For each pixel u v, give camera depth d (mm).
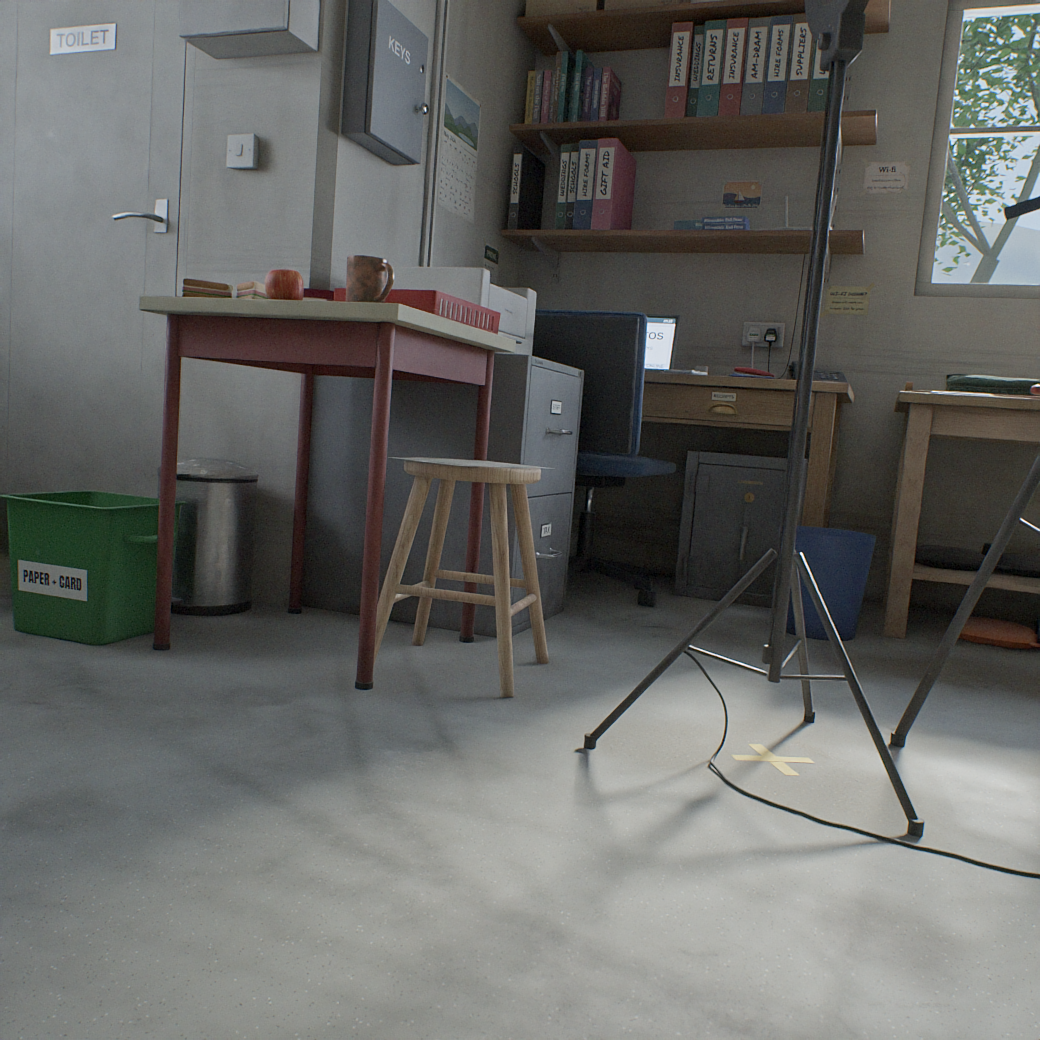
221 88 2542
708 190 3566
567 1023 856
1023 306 3220
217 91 2547
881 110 3336
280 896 1040
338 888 1067
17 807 1209
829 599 2652
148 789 1297
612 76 3512
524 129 3475
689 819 1339
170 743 1477
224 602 2395
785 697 2033
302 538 2468
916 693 1747
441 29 2979
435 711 1744
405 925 1000
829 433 2883
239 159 2506
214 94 2551
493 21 3367
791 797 1454
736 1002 909
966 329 3287
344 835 1202
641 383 2793
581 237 3462
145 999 844
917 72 3288
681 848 1242
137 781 1321
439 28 2968
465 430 2378
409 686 1893
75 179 2742
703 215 3579
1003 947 1052
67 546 1999
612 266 3716
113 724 1542
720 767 1563
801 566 1538
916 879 1204
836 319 3435
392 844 1188
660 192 3630
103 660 1908
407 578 2465
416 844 1193
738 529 3159
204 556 2356
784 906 1106
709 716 1848
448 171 3162
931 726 1899
